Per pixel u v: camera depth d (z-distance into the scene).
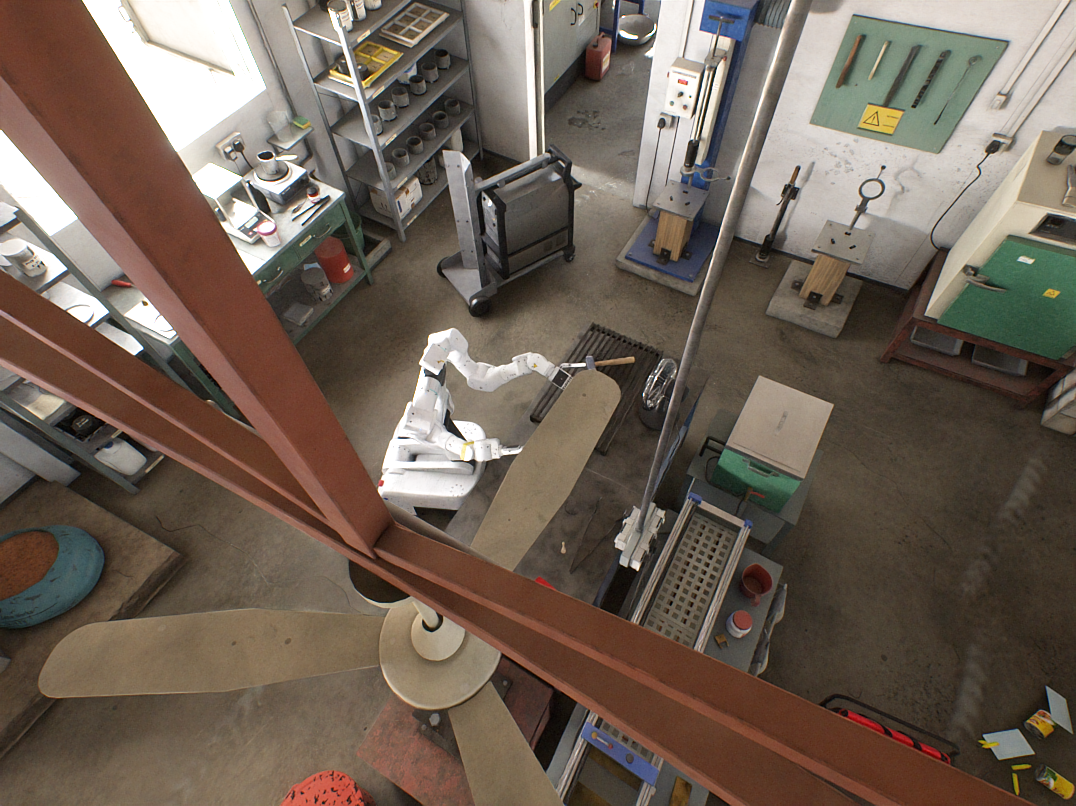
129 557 3.711
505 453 2.928
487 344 4.627
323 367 4.536
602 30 6.518
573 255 5.026
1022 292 3.630
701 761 0.579
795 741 0.404
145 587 3.637
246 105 4.131
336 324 4.752
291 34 4.224
